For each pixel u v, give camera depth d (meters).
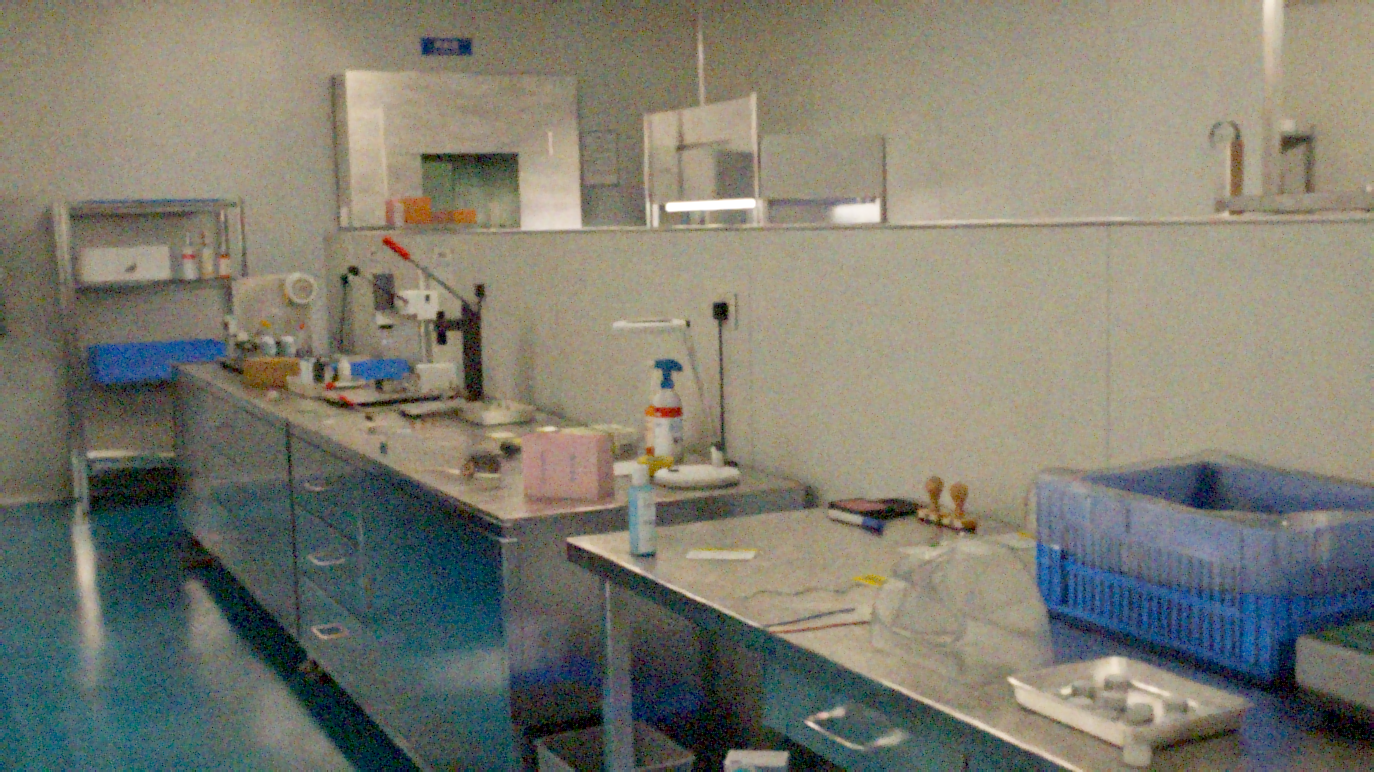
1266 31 5.501
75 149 7.833
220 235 8.184
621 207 9.193
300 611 4.593
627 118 9.162
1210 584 1.786
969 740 1.621
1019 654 1.855
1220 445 2.211
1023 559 2.362
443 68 8.642
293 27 8.260
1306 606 1.719
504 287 4.838
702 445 3.684
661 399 3.530
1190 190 5.881
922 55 7.352
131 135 7.946
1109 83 6.232
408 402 4.892
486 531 3.001
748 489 3.154
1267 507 2.083
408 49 8.545
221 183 8.164
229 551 5.621
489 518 2.980
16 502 7.831
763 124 8.752
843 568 2.333
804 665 1.920
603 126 9.098
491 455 3.422
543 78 8.592
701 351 3.653
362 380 5.178
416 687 3.523
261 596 5.134
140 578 6.043
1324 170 10.951
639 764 3.019
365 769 3.839
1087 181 6.389
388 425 4.332
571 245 4.324
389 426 4.310
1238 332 2.165
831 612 2.070
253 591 5.252
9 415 7.802
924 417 2.859
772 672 2.079
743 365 3.472
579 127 9.032
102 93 7.867
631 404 4.035
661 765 2.776
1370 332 1.969
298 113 8.310
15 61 7.677
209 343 8.114
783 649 1.965
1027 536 2.524
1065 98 6.473
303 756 3.946
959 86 7.113
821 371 3.174
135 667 4.799
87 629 5.279
